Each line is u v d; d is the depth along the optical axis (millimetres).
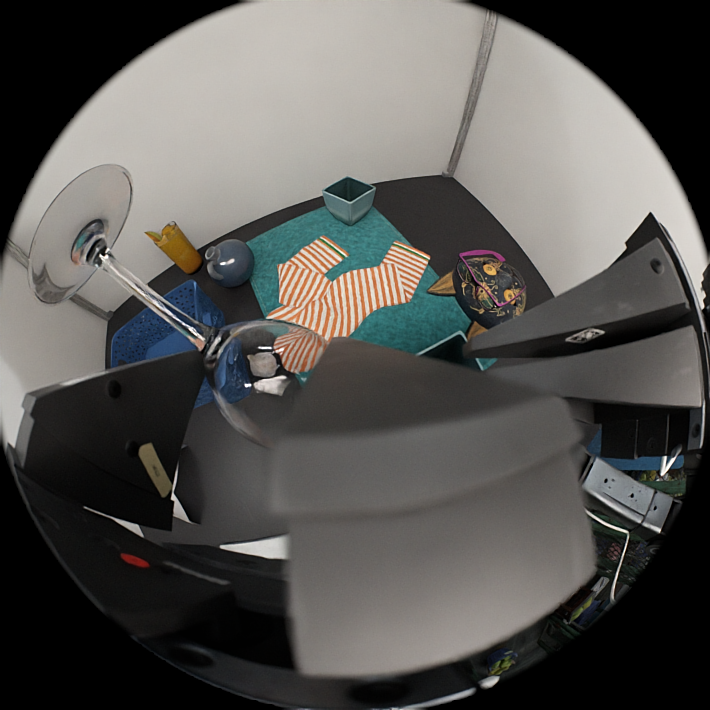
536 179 316
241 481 331
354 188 444
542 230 386
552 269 411
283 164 393
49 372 166
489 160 406
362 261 452
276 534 302
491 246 478
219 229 474
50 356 176
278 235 481
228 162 323
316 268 443
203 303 336
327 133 353
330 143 382
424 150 467
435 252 466
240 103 207
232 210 444
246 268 394
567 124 136
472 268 390
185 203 351
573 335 50
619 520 80
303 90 230
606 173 134
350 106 298
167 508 51
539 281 451
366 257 455
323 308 387
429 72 216
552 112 143
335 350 56
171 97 111
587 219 247
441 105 317
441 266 454
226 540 289
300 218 496
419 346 397
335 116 315
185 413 80
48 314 173
